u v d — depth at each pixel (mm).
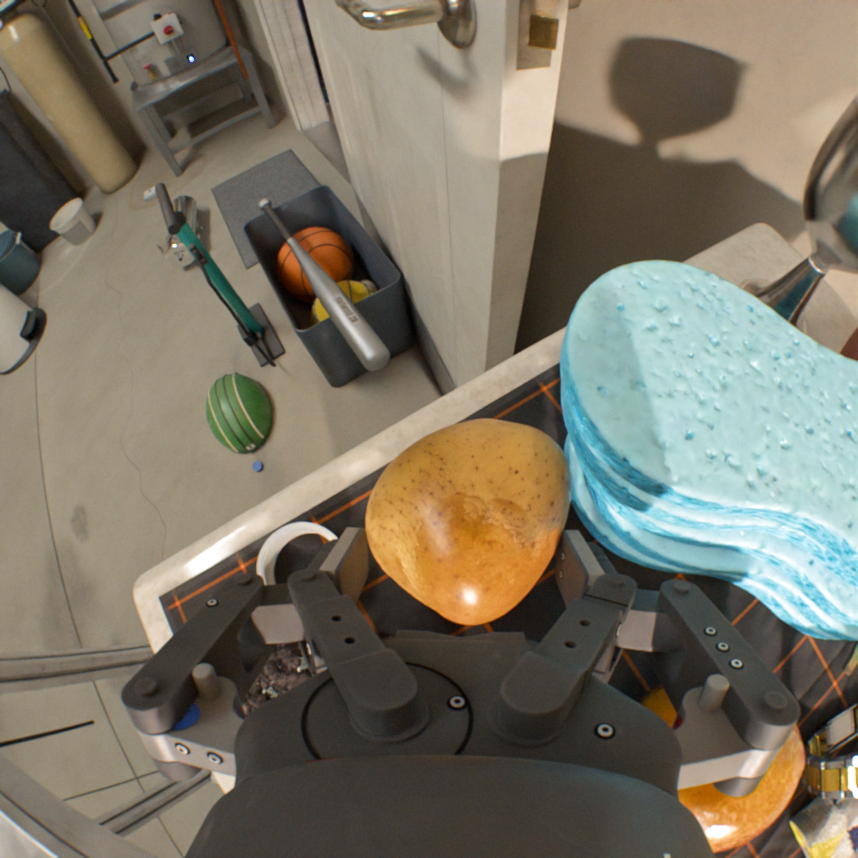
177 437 1163
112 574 1015
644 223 463
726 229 361
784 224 295
